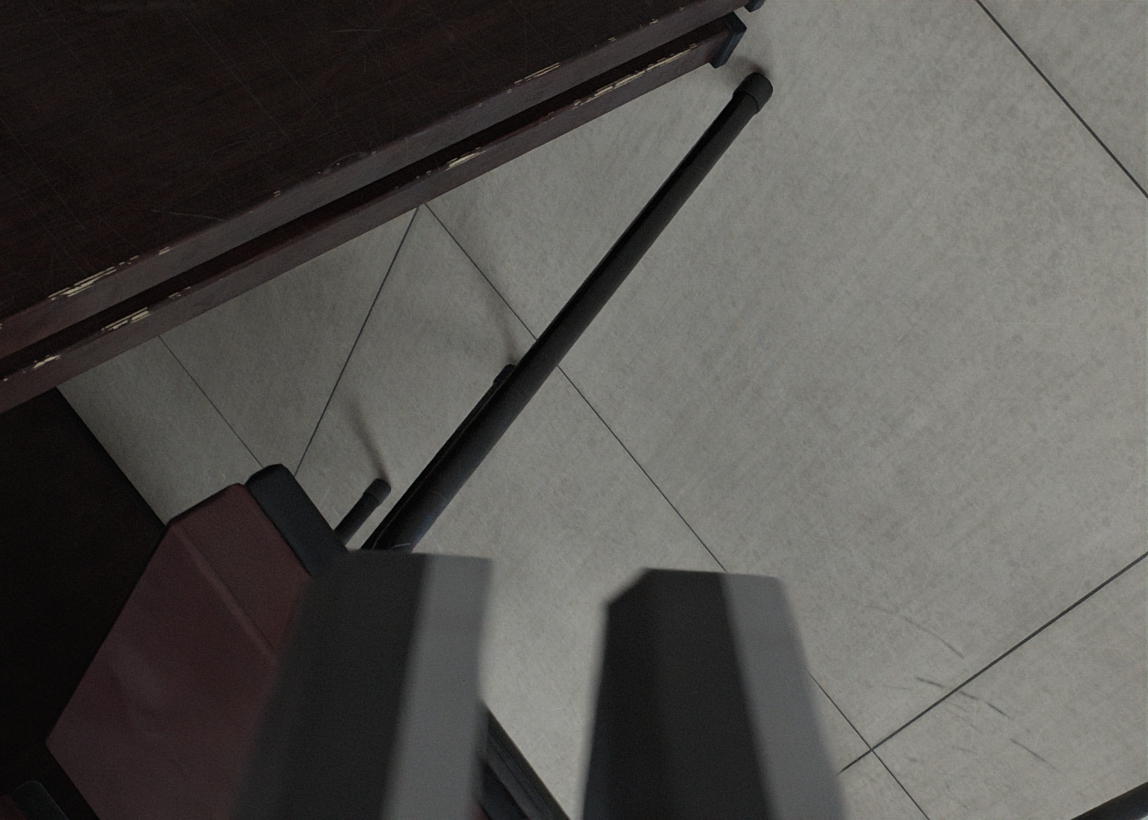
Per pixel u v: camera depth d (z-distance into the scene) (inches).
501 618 69.66
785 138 47.00
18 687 81.30
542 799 35.02
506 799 35.63
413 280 62.34
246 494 35.59
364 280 64.52
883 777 57.70
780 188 48.02
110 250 32.36
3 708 80.58
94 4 34.69
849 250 47.39
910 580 52.14
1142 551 45.51
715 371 53.57
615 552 61.98
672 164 50.46
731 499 56.07
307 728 2.78
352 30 37.25
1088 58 39.59
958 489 48.96
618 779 2.91
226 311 72.84
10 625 82.43
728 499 56.17
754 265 50.17
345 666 2.99
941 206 44.51
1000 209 43.30
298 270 67.35
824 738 3.00
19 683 81.40
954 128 43.06
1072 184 41.51
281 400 73.33
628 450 58.54
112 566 85.87
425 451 67.44
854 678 56.22
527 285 57.93
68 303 31.90
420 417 66.49
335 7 37.34
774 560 56.08
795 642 3.33
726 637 3.31
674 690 3.08
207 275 35.62
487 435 37.72
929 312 46.52
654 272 53.28
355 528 68.81
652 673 3.15
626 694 3.15
